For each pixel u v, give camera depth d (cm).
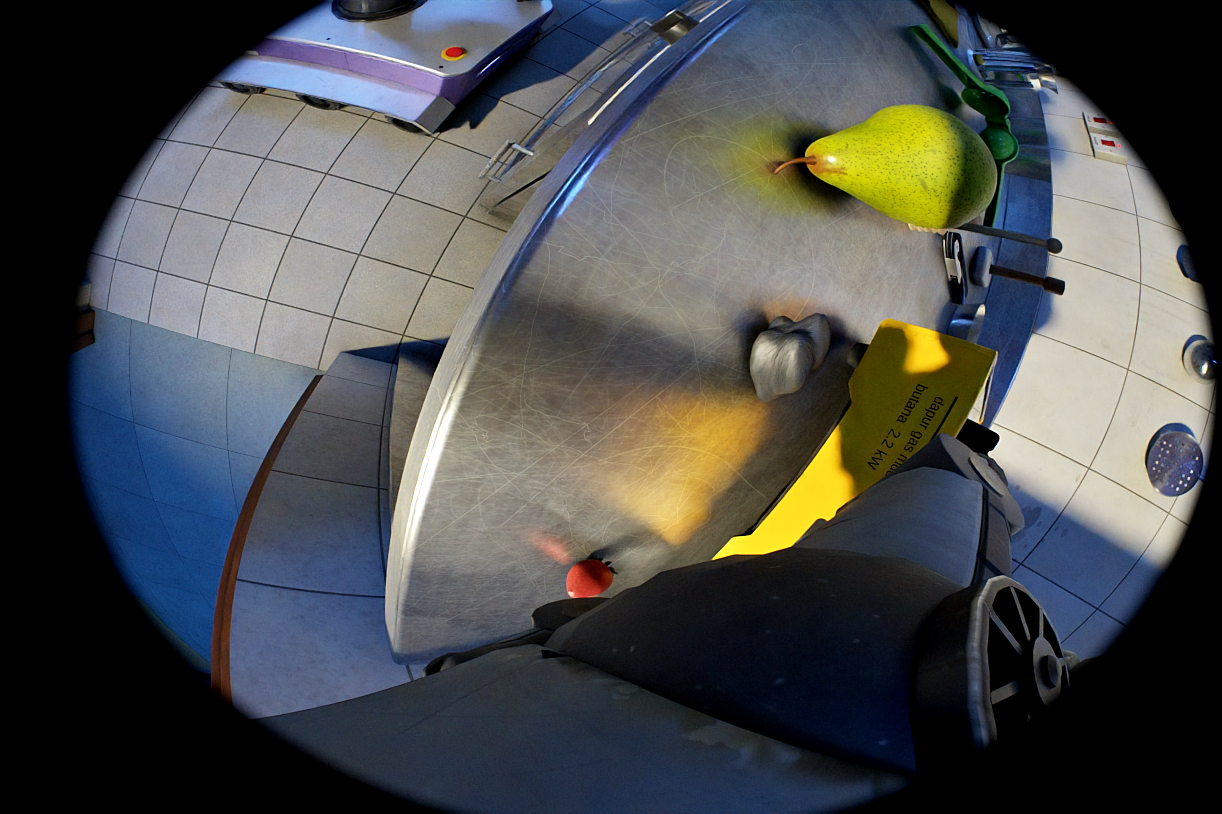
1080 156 22.0
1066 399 31.0
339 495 33.0
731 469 19.7
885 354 17.3
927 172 9.1
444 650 15.8
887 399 16.7
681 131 9.2
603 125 9.1
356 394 59.2
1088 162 20.9
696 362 14.4
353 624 17.9
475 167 70.3
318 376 72.9
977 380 13.1
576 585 14.8
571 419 12.7
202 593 55.8
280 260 55.4
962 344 14.1
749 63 8.4
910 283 22.3
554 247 9.5
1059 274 32.8
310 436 39.8
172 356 43.6
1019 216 37.1
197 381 51.0
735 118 9.7
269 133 34.8
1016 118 20.0
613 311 11.5
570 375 11.8
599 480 14.8
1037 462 32.8
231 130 26.8
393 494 32.8
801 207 13.4
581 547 16.5
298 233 55.1
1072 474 27.3
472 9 26.1
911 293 23.1
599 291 10.9
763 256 13.6
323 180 51.7
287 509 25.7
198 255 39.6
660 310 12.4
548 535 14.9
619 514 16.6
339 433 44.8
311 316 66.5
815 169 11.5
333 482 34.4
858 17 8.0
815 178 13.0
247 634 9.8
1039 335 36.1
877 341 17.9
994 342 41.5
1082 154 21.3
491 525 13.0
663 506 18.1
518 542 14.2
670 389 14.4
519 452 12.2
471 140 65.4
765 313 15.2
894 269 20.0
